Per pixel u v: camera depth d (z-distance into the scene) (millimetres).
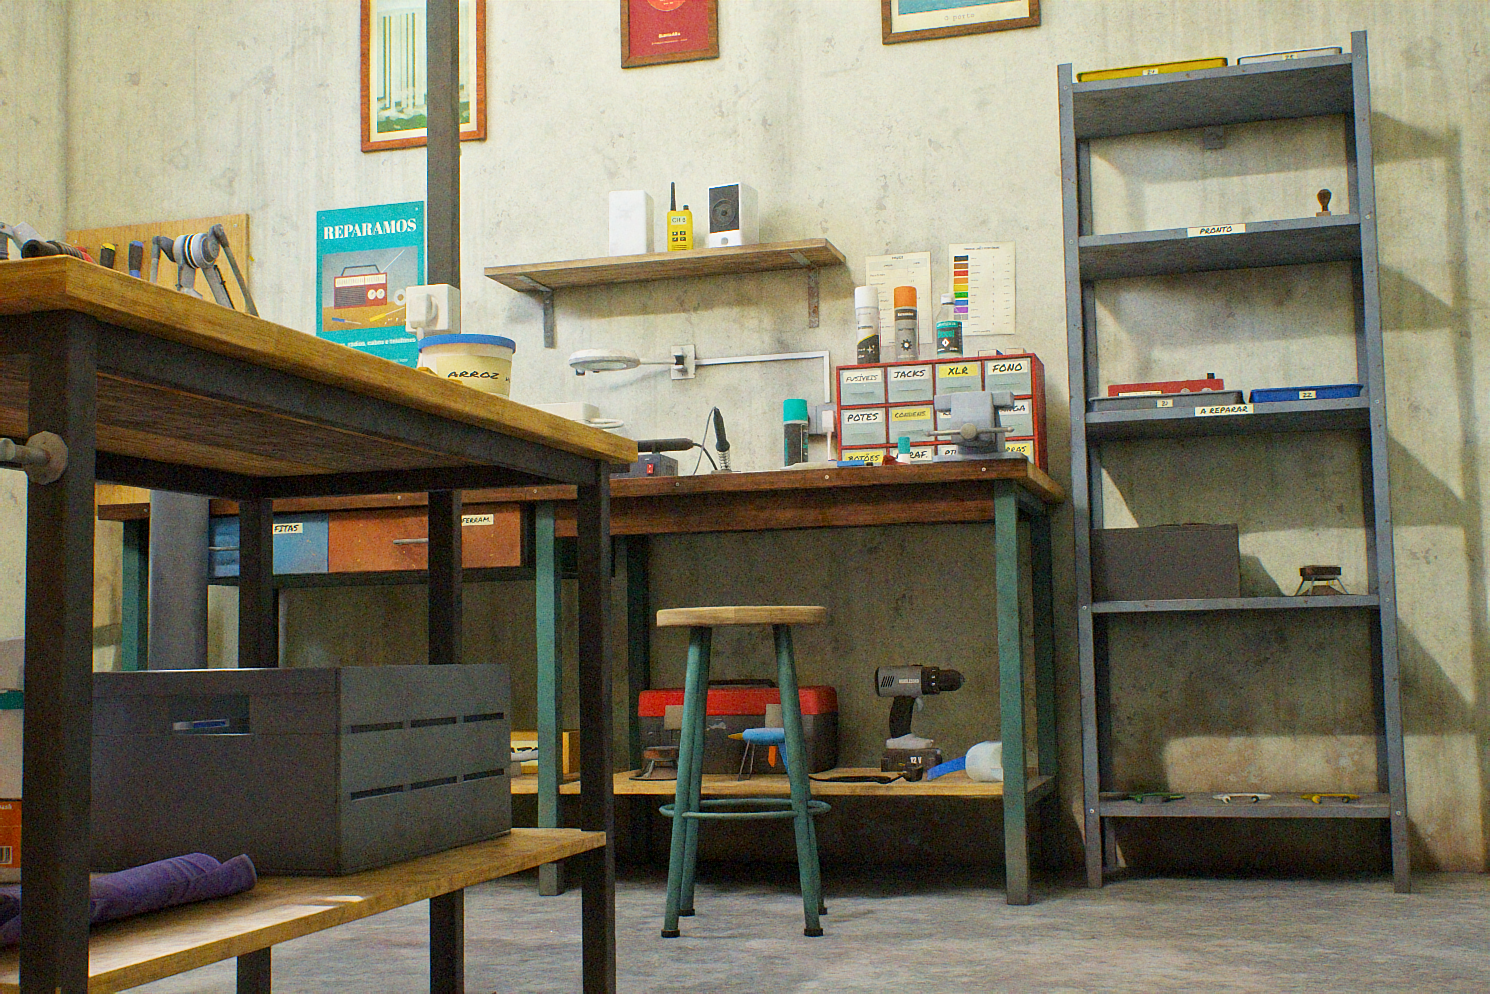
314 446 2129
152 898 1555
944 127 4003
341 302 4400
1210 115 3748
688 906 3170
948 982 2483
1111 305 3866
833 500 3383
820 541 4008
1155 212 3855
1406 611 3646
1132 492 3821
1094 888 3431
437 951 2415
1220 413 3446
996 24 3972
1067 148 3568
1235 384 3778
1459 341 3658
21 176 4494
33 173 4540
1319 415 3467
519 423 1999
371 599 4314
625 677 4114
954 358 3731
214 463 2286
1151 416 3483
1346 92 3610
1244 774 3710
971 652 3892
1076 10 3939
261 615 2447
